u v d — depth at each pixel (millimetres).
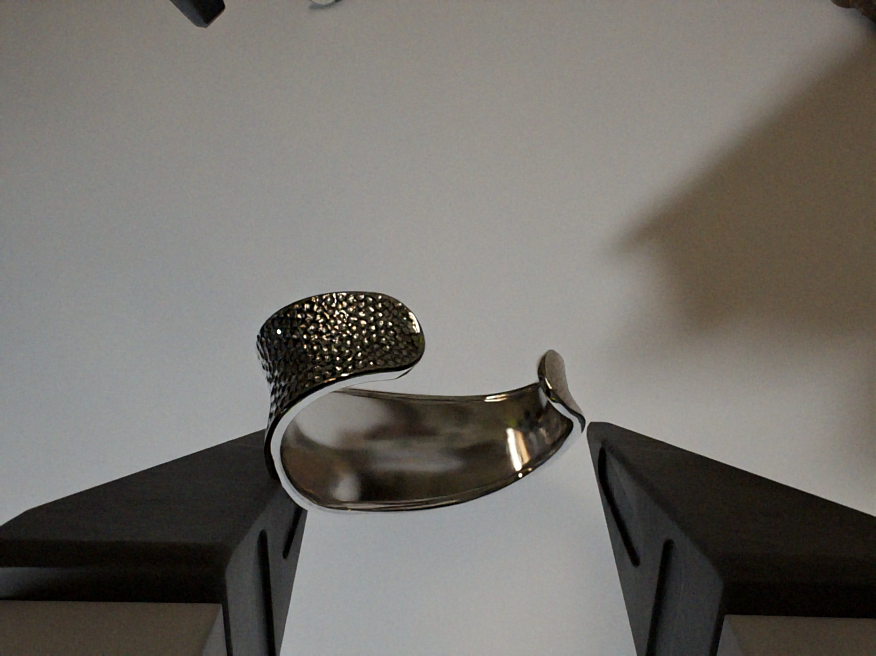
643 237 185
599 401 163
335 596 151
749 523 78
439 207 204
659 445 111
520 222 196
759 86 206
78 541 69
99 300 210
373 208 209
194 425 180
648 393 162
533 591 144
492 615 143
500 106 222
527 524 152
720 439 153
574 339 173
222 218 218
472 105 224
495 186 204
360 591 151
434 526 155
